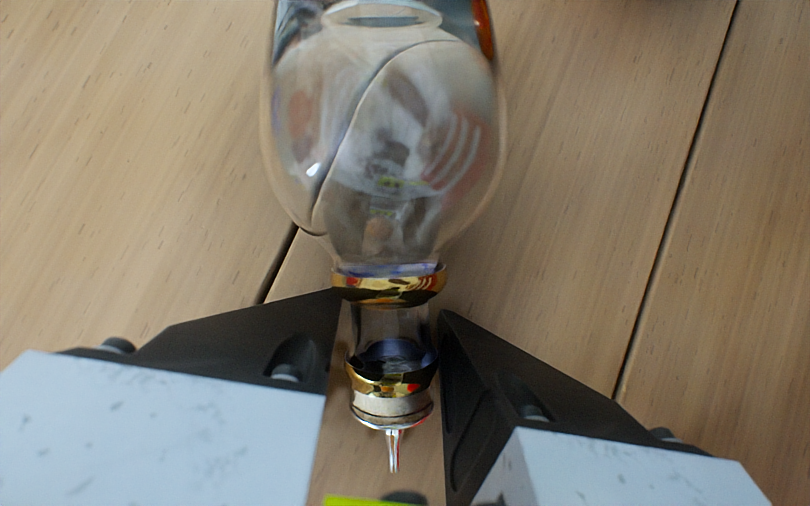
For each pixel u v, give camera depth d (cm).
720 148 15.6
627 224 14.8
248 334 8.1
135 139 13.3
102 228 12.9
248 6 14.3
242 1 14.3
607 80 15.5
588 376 13.9
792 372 14.8
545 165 14.8
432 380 11.2
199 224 13.2
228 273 13.1
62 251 12.7
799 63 16.5
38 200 12.8
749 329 14.8
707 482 6.6
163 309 12.8
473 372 9.0
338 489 12.6
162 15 13.9
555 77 15.3
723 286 14.9
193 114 13.6
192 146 13.5
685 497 6.3
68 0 13.7
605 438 7.2
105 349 6.4
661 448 7.3
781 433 14.4
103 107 13.3
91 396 5.3
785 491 14.2
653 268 15.0
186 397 5.7
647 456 6.8
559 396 8.5
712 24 16.3
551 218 14.5
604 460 6.5
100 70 13.5
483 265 14.0
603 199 14.8
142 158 13.3
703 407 14.3
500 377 9.0
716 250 15.1
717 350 14.6
